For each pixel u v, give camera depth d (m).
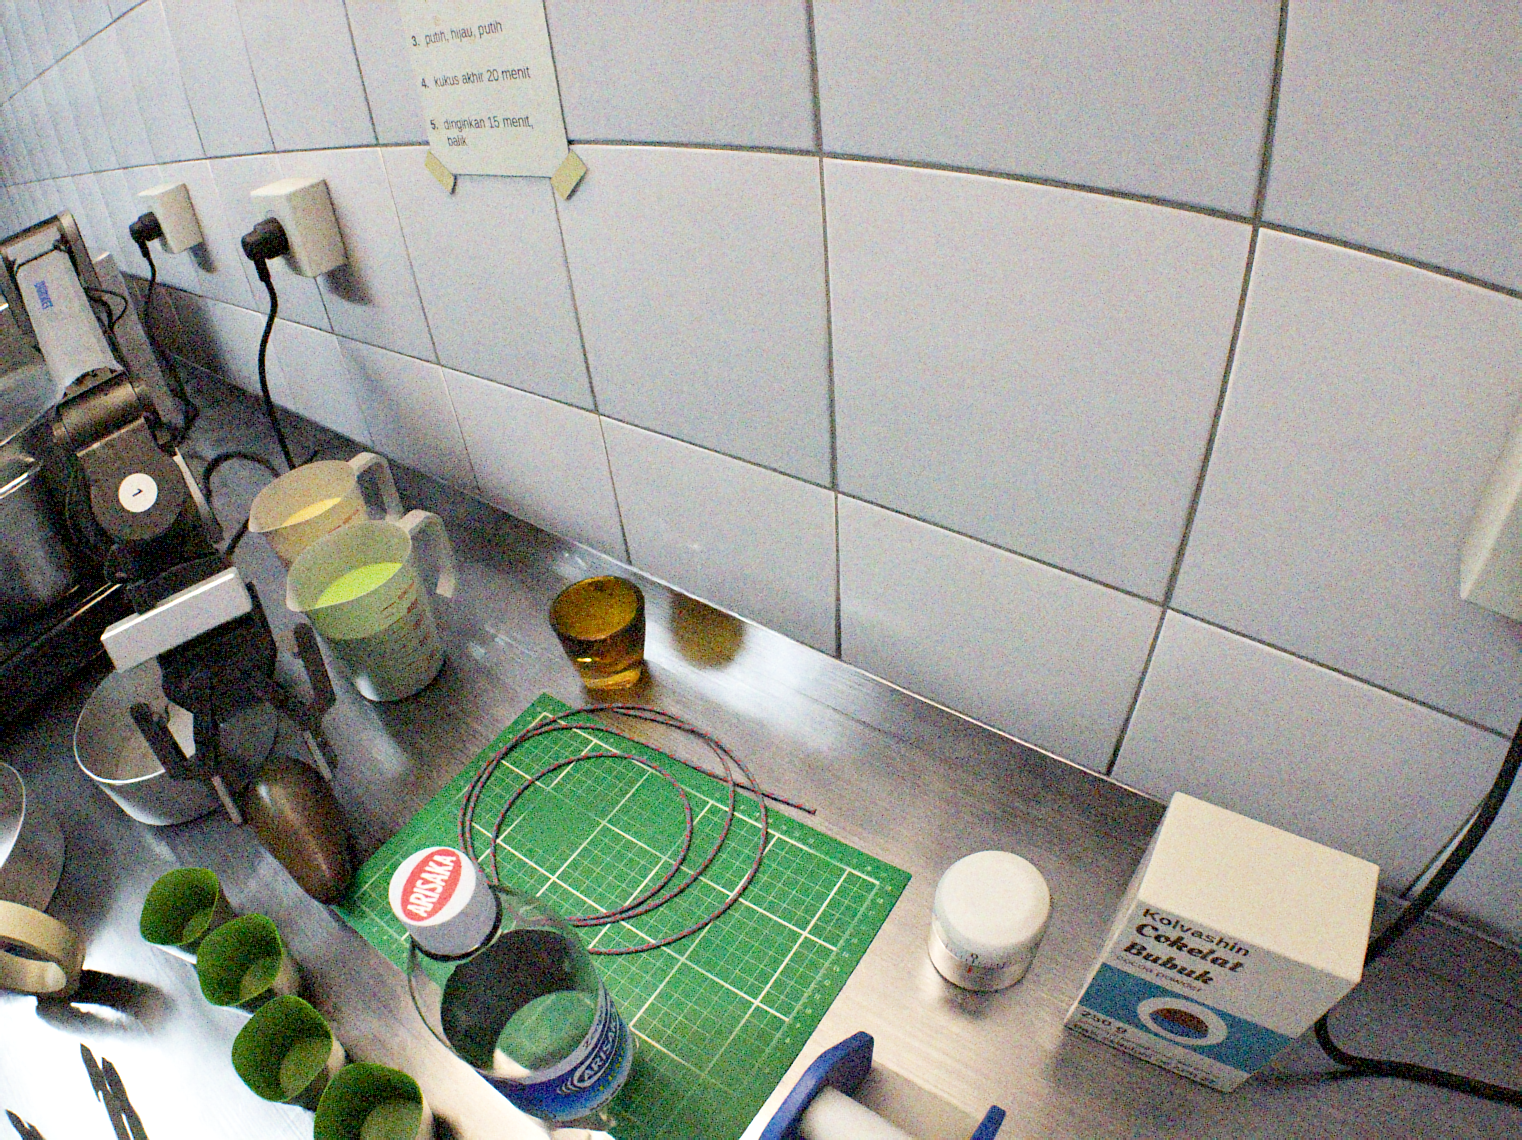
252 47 0.622
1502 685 0.295
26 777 0.593
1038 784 0.501
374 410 0.857
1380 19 0.205
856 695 0.567
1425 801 0.350
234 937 0.448
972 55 0.308
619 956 0.458
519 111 0.480
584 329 0.565
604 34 0.410
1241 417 0.324
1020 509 0.428
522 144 0.495
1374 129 0.228
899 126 0.348
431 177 0.573
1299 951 0.271
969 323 0.386
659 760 0.569
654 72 0.407
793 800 0.533
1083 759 0.498
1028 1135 0.355
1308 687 0.368
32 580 0.646
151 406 0.490
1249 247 0.284
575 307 0.560
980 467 0.429
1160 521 0.378
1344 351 0.279
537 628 0.689
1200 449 0.345
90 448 0.421
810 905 0.474
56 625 0.660
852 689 0.566
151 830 0.548
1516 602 0.242
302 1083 0.399
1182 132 0.275
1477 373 0.246
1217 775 0.435
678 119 0.417
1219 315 0.307
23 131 1.323
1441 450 0.271
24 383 0.661
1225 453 0.338
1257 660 0.381
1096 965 0.354
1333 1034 0.358
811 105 0.367
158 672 0.638
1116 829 0.478
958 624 0.504
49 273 0.540
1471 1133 0.292
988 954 0.388
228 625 0.495
